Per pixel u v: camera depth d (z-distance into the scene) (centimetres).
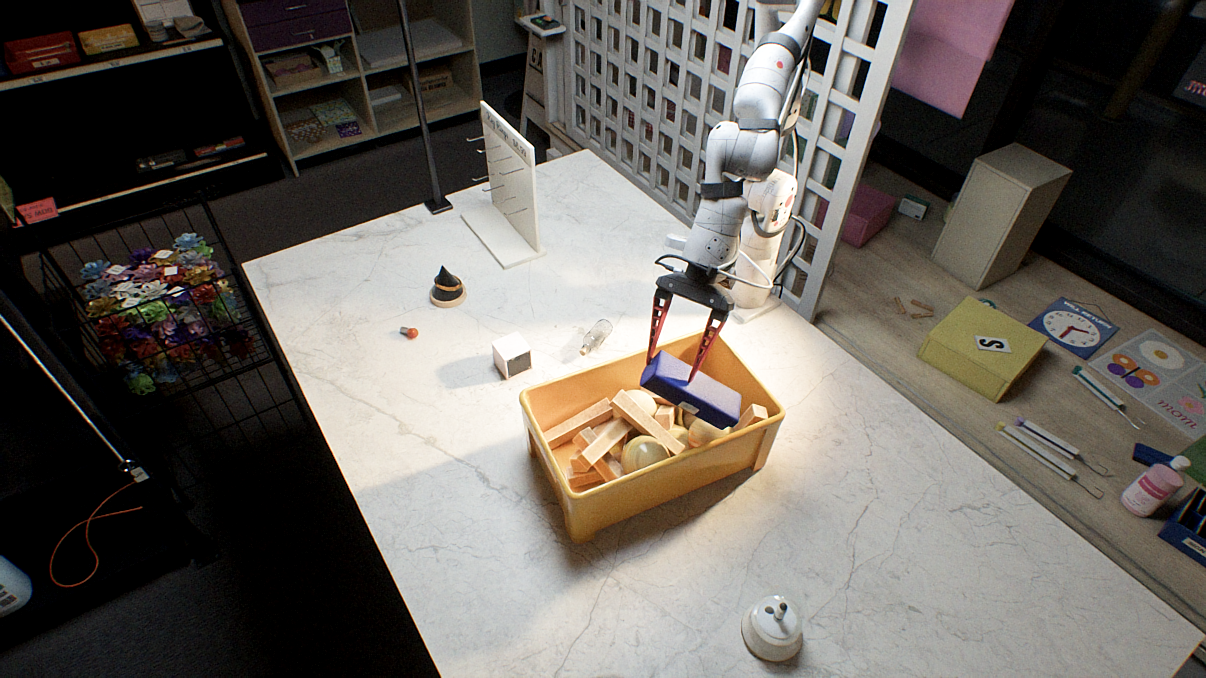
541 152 372.2
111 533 193.0
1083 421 188.3
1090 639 106.0
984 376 190.9
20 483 161.6
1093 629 107.1
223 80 345.5
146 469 175.4
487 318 155.1
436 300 156.7
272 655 184.6
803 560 114.7
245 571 201.3
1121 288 223.1
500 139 162.0
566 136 294.8
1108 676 102.1
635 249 173.8
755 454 124.1
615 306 158.6
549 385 121.6
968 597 110.5
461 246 173.7
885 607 109.2
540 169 200.0
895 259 237.9
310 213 329.1
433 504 121.2
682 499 122.6
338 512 215.6
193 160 331.3
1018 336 197.4
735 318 156.3
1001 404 192.2
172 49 297.8
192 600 195.0
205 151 335.5
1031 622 107.8
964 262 226.3
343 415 134.9
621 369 127.7
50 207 301.7
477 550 115.1
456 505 121.1
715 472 122.0
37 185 312.8
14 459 166.3
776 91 98.4
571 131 290.7
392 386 140.4
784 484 125.2
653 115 244.3
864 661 103.2
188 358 189.3
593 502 107.8
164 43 300.2
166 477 203.0
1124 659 103.9
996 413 189.9
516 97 413.5
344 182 348.6
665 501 121.3
